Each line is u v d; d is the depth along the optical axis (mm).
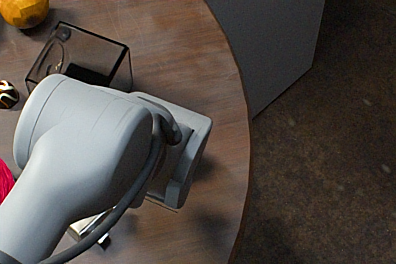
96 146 555
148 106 638
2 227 523
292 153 2021
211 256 929
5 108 1005
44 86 575
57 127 560
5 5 1014
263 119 2060
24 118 567
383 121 2058
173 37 1048
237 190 962
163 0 1072
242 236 946
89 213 565
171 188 779
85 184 550
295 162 2011
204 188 963
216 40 1046
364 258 1911
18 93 1014
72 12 1064
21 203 534
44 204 537
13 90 997
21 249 518
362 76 2111
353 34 2163
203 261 926
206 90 1017
